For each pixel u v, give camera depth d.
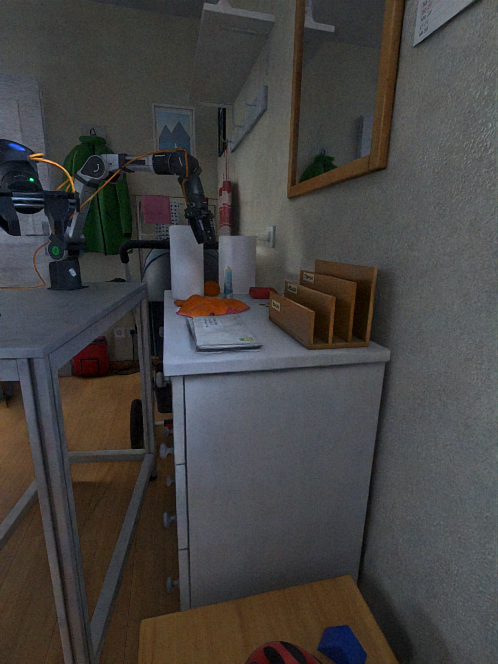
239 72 1.575
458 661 0.517
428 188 0.540
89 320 0.723
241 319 0.767
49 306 0.837
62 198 0.560
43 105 2.185
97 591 1.037
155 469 1.502
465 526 0.495
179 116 2.462
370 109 0.660
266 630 0.597
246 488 0.636
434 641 0.565
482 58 0.441
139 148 2.465
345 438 0.660
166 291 1.247
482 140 0.446
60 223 0.515
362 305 0.637
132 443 1.586
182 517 0.621
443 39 0.500
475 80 0.452
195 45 2.386
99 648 0.782
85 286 1.157
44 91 2.257
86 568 1.108
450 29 0.488
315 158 0.905
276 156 1.252
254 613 0.623
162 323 1.627
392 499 0.660
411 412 0.598
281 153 1.198
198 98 1.876
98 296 0.993
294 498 0.668
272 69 1.258
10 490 1.439
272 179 1.308
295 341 0.661
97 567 1.113
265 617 0.617
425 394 0.563
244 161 1.742
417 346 0.577
